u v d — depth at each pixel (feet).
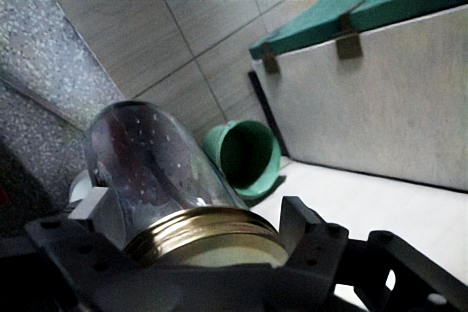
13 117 1.080
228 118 4.173
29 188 1.189
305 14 3.462
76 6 2.942
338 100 3.084
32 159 1.157
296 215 0.394
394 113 2.688
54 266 0.205
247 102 4.219
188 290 0.218
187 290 0.218
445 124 2.402
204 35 3.611
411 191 3.036
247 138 4.308
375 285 0.365
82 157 1.238
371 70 2.572
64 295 0.228
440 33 2.004
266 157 4.214
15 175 1.150
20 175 1.158
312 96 3.332
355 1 2.619
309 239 0.272
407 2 2.035
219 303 0.210
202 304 0.207
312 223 0.363
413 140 2.730
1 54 1.002
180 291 0.216
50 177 1.209
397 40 2.243
